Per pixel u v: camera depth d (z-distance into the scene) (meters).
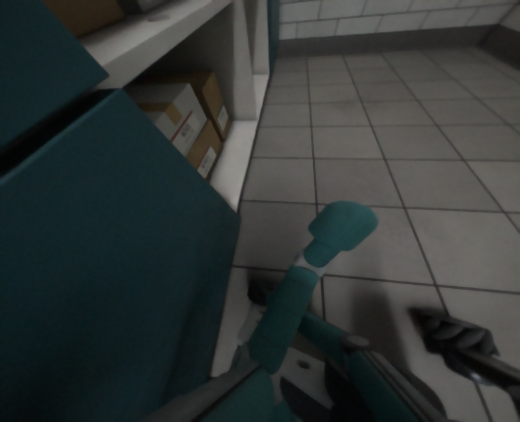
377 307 0.400
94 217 0.091
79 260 0.086
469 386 0.321
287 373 0.160
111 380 0.109
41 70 0.068
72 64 0.077
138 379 0.132
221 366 0.363
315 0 1.069
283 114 0.904
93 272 0.093
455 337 0.311
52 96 0.071
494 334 0.358
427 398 0.124
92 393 0.098
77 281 0.086
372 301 0.407
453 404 0.310
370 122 0.808
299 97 0.993
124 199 0.108
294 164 0.687
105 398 0.106
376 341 0.366
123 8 0.246
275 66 1.291
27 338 0.070
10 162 0.066
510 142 0.663
